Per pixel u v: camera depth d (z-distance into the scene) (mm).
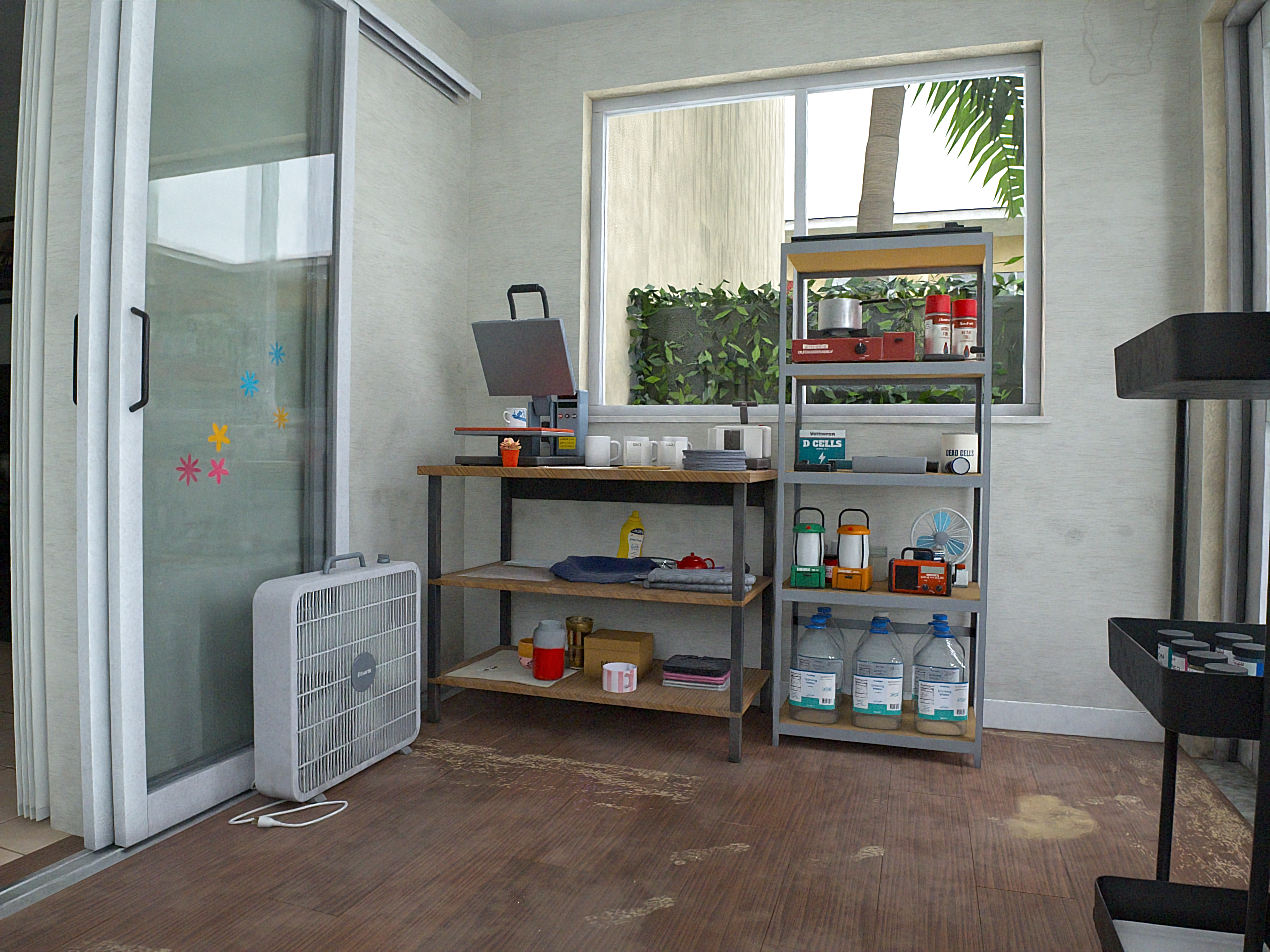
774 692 2383
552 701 2796
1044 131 2496
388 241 2639
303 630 1947
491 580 2526
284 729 1868
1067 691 2483
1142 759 2260
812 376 2593
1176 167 2372
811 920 1472
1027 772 2177
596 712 2684
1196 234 2318
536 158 3017
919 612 2618
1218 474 2247
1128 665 1165
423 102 2801
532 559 2943
